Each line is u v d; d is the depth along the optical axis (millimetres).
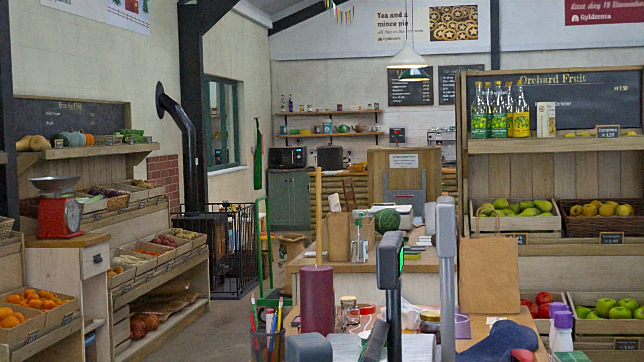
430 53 12540
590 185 4252
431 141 12308
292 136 12708
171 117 8326
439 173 6362
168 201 7064
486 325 2352
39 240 4722
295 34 12852
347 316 2275
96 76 6577
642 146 3926
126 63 7193
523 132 4061
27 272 4697
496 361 1938
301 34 12839
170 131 8289
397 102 12682
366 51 12670
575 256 3955
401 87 12659
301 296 1954
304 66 12865
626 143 3935
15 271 4587
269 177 12436
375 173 6434
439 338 1995
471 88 4299
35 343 4094
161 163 7971
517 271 2480
